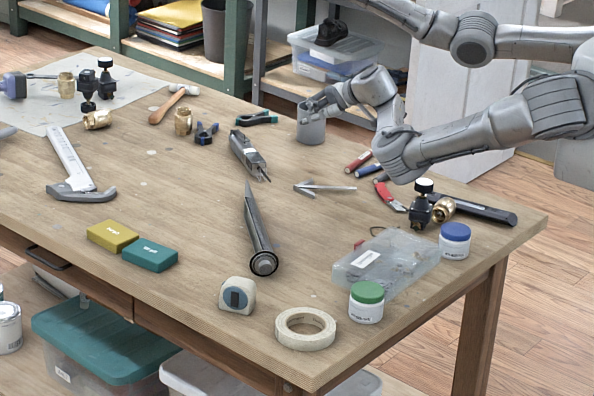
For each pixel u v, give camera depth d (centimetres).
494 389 343.7
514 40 244.8
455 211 261.3
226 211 255.0
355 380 260.3
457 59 250.4
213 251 238.2
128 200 257.1
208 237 243.6
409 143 228.2
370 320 215.5
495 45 246.4
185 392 254.9
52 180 264.2
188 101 313.0
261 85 502.1
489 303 268.0
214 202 258.6
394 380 303.3
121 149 281.9
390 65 529.2
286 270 232.8
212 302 220.1
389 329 216.9
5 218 248.7
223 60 529.4
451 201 256.2
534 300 392.0
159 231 244.8
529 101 204.3
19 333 305.0
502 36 245.6
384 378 303.9
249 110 309.5
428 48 409.3
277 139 292.8
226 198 260.8
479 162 475.5
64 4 591.0
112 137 288.2
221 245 240.7
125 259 232.4
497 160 489.1
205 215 252.6
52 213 249.5
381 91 259.8
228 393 253.2
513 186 474.2
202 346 227.6
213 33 523.5
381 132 236.2
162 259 229.1
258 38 493.1
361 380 260.1
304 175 274.2
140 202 256.6
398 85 483.5
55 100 308.0
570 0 784.6
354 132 516.6
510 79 475.2
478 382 279.6
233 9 496.5
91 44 604.4
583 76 207.6
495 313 273.1
